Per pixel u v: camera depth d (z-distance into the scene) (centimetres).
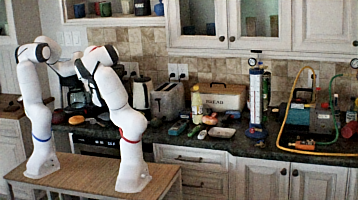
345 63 254.8
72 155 254.7
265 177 225.6
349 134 225.0
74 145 274.6
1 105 336.6
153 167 234.8
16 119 309.6
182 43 254.7
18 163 329.7
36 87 222.6
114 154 264.4
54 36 330.0
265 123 254.7
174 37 255.2
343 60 222.7
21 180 227.4
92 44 318.2
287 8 225.0
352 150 212.0
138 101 281.2
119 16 279.8
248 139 234.6
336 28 218.4
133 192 209.8
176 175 229.6
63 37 326.5
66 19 287.4
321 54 225.7
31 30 321.2
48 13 325.1
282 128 229.5
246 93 286.0
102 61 200.1
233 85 283.1
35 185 225.2
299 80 269.5
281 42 232.1
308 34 225.8
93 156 252.0
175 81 302.7
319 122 227.9
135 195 207.5
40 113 220.5
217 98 274.3
